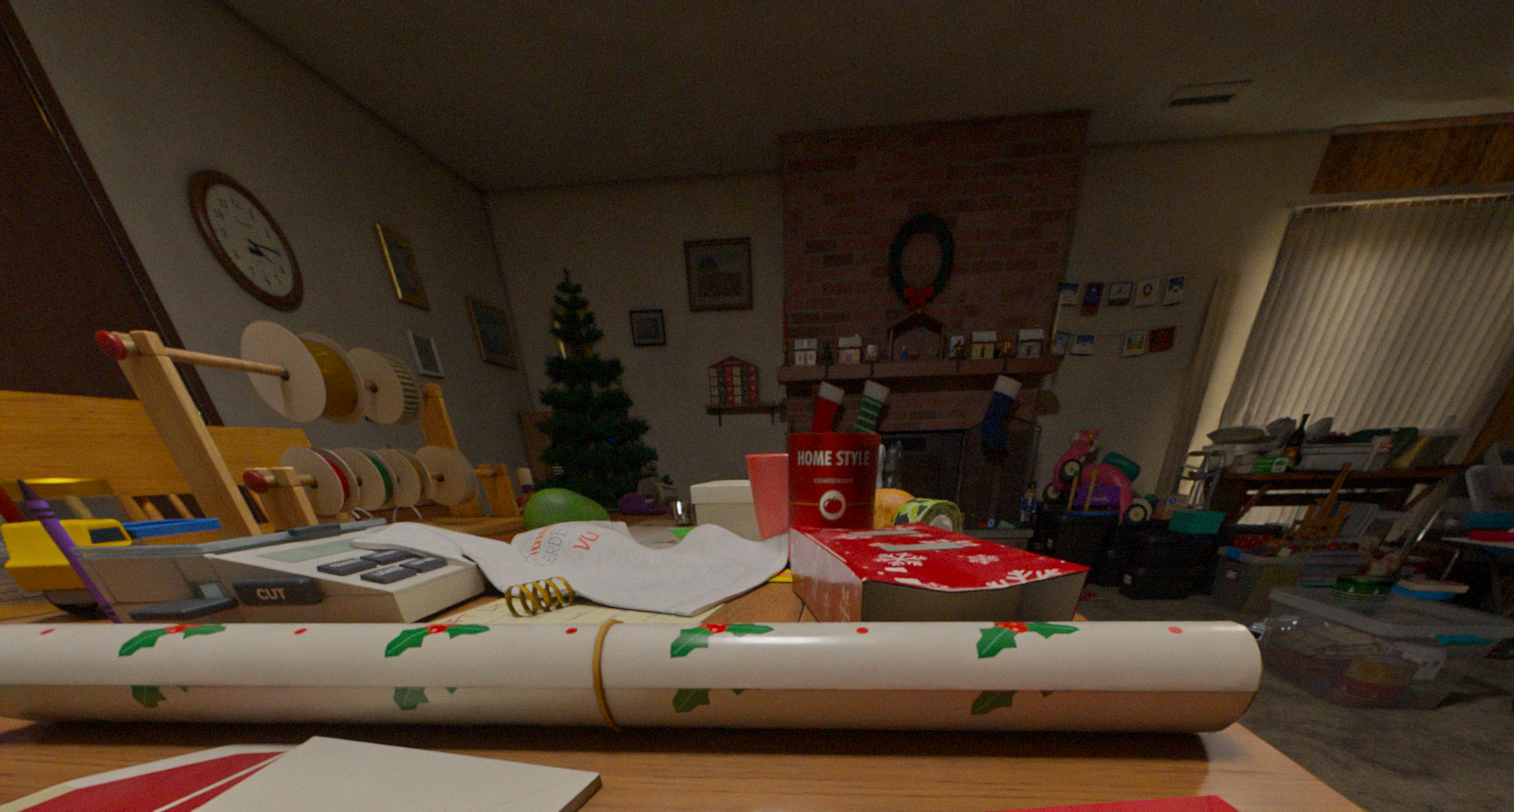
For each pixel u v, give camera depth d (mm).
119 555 336
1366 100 2749
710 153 3092
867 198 3028
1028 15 2170
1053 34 2271
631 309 3724
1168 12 2171
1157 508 3636
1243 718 1907
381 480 653
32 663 199
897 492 688
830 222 3098
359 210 2626
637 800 167
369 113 2660
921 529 361
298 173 2335
